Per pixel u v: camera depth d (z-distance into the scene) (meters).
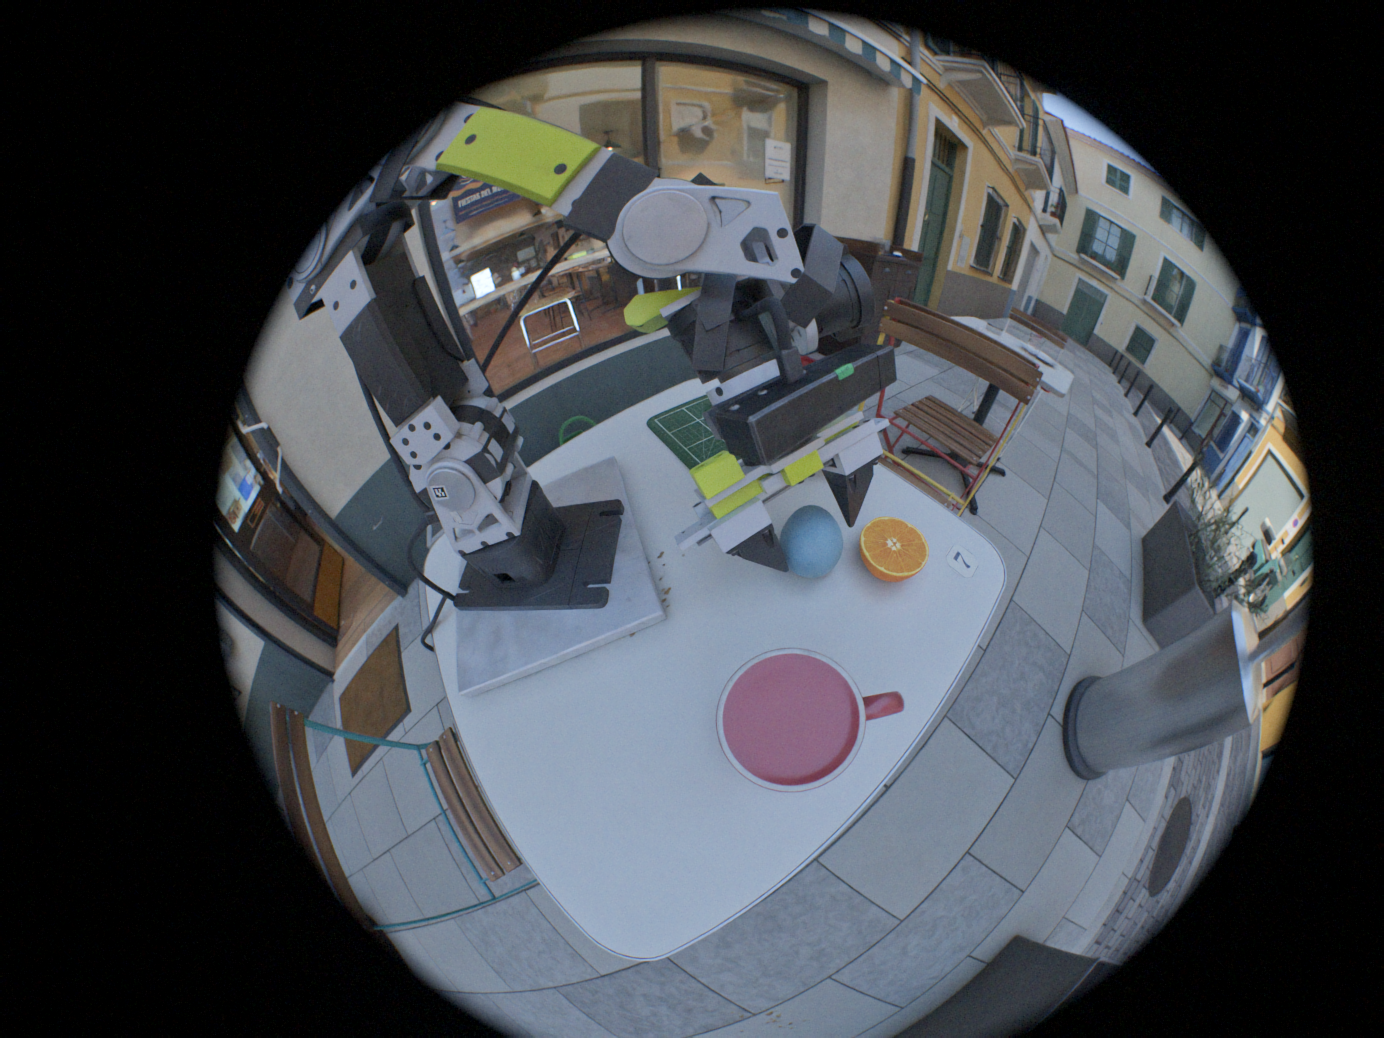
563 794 0.191
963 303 3.353
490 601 0.259
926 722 0.234
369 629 0.894
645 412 0.480
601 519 0.318
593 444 0.436
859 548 0.304
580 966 0.306
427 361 0.107
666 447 0.425
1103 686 0.692
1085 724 0.683
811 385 0.142
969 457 0.858
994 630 1.026
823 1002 0.283
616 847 0.171
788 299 0.150
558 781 0.197
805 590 0.306
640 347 1.385
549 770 0.201
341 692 0.633
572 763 0.208
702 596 0.301
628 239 0.095
